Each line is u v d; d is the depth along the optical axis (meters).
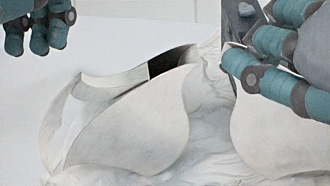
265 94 0.445
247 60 0.456
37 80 0.747
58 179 0.643
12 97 0.729
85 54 0.776
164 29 0.804
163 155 0.626
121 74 0.596
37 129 0.693
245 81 0.452
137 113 0.596
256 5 0.712
